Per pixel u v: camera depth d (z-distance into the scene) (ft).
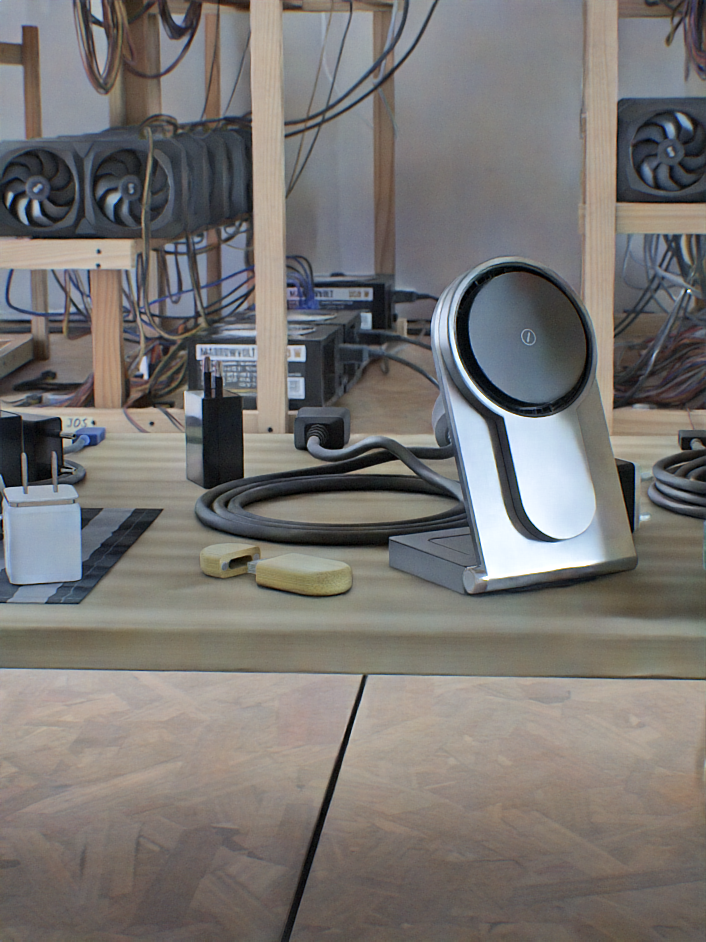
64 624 2.674
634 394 8.432
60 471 3.612
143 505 3.431
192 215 8.443
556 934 3.315
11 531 2.859
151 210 8.120
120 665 2.665
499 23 11.482
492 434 2.819
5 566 2.986
